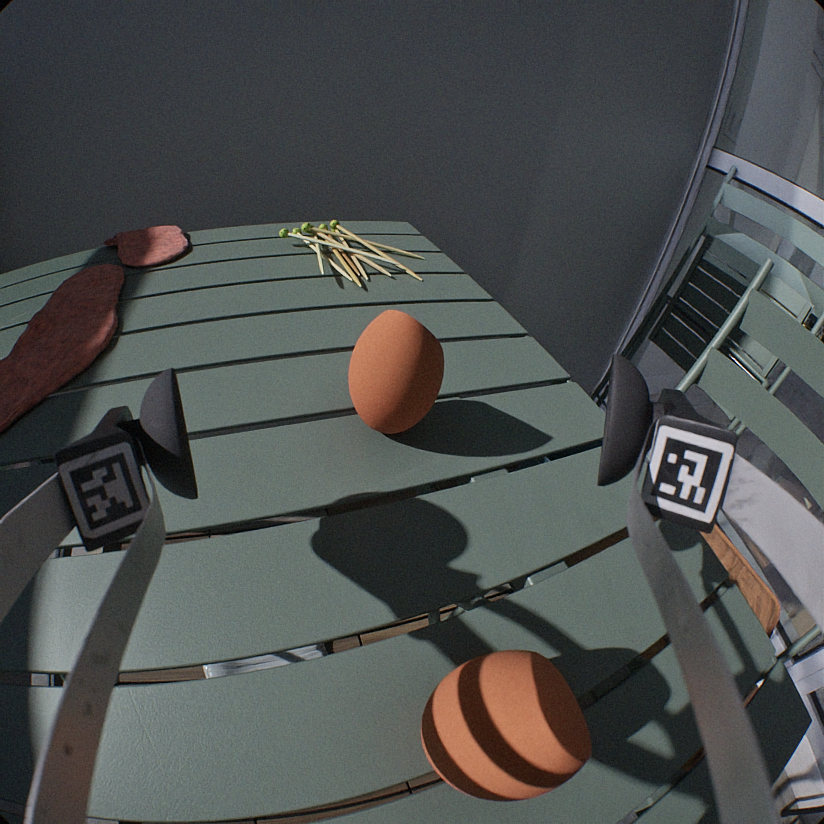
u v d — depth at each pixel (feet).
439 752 0.217
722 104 1.887
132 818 0.173
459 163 2.025
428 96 1.685
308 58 1.369
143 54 1.030
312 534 0.481
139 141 1.347
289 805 0.241
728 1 1.161
